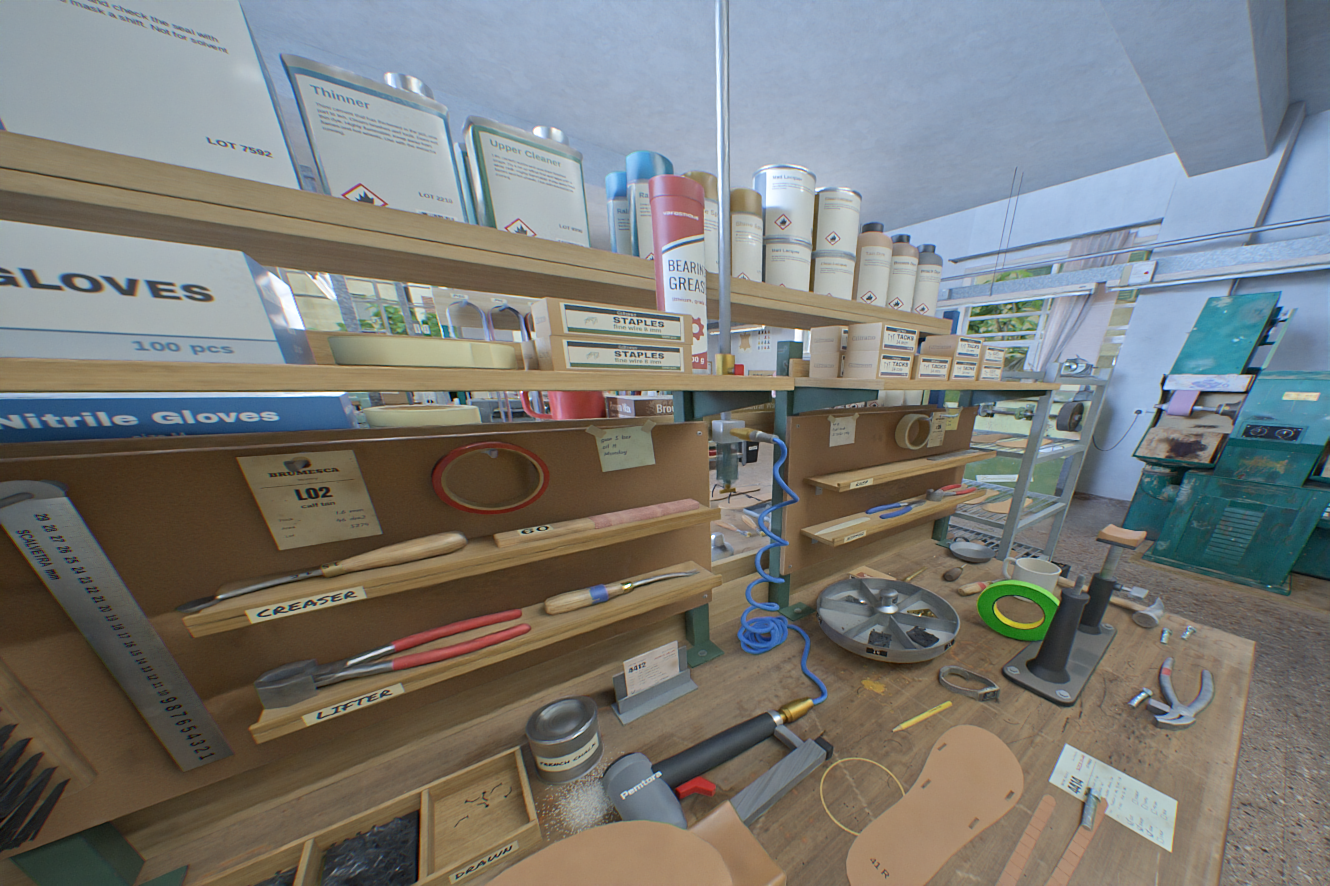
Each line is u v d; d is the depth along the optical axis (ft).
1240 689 2.103
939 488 3.391
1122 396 12.289
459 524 1.399
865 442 2.667
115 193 1.012
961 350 2.233
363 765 1.565
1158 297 11.267
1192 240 9.900
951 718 1.881
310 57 8.095
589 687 2.017
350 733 1.507
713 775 1.587
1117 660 2.303
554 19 7.335
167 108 1.056
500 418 13.583
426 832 1.287
